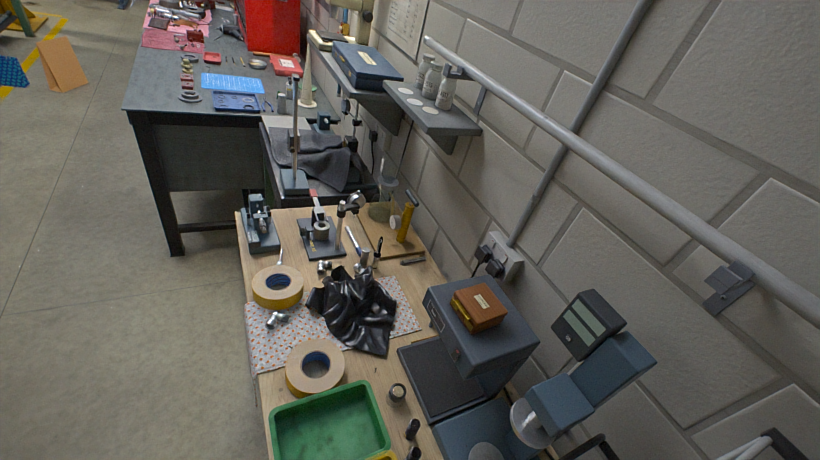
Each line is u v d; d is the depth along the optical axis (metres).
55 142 2.527
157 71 1.792
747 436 0.511
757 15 0.452
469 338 0.679
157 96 1.601
